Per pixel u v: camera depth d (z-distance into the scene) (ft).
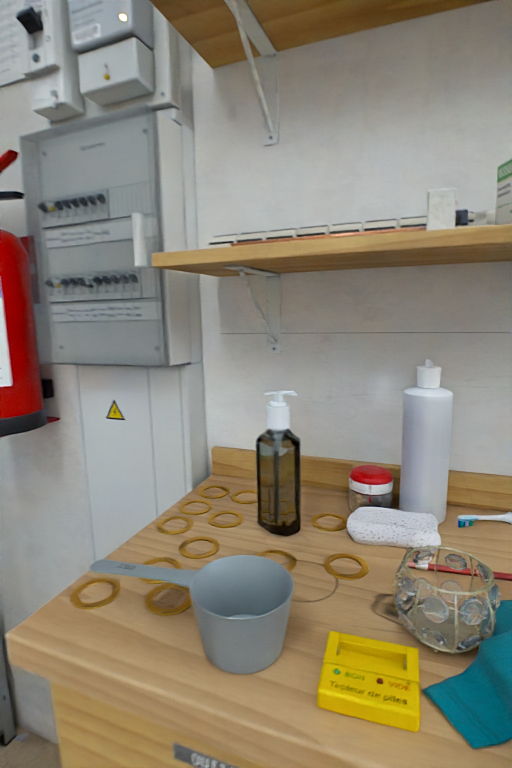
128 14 1.921
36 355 2.784
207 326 2.518
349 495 2.078
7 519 3.483
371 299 2.152
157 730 1.183
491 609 1.118
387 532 1.734
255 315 2.396
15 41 2.689
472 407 2.057
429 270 2.032
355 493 2.021
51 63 2.102
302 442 2.413
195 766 1.149
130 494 2.666
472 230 1.376
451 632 1.241
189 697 1.078
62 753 1.462
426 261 1.850
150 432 2.532
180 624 1.340
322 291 2.237
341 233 1.763
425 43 1.885
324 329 2.265
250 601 1.360
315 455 2.396
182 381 2.393
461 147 1.901
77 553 3.236
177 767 1.179
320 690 1.029
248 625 1.086
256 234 2.125
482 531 1.847
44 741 3.773
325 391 2.316
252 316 2.404
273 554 1.721
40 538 3.367
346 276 2.180
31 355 2.724
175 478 2.518
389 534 1.729
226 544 1.804
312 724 0.997
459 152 1.907
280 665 1.172
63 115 2.309
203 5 1.771
